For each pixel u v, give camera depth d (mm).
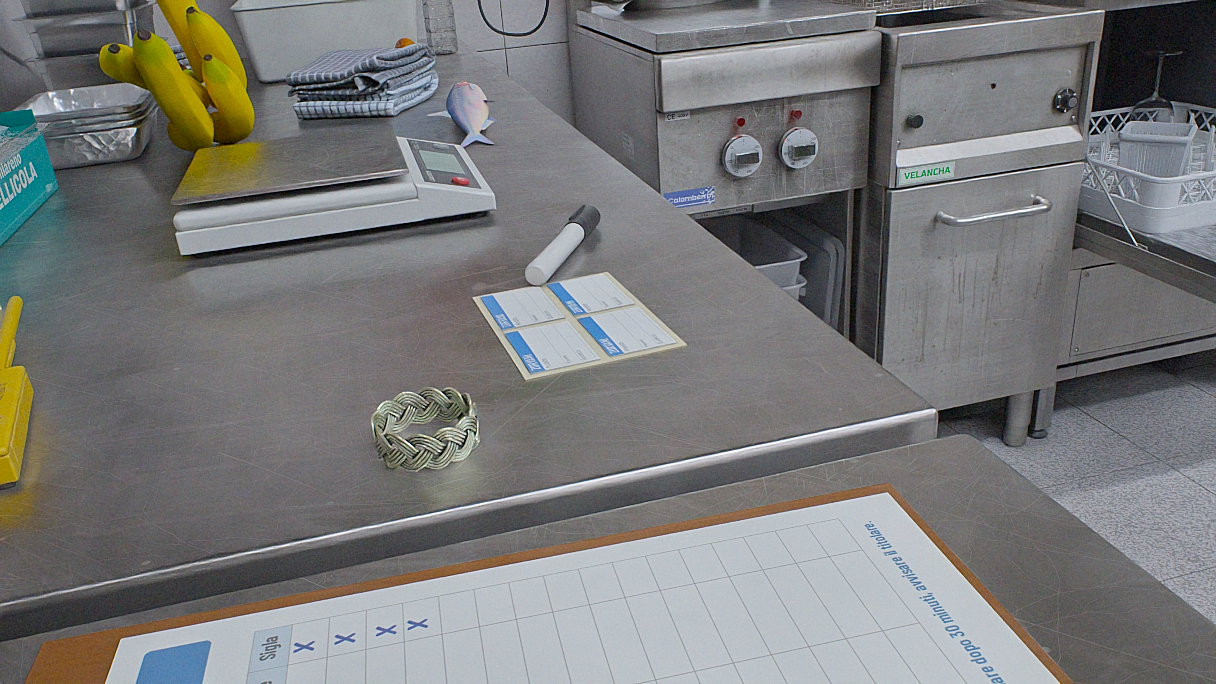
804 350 531
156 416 515
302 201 760
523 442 461
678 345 546
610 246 716
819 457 453
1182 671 301
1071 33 1662
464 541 393
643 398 493
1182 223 1711
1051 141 1738
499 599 351
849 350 527
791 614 332
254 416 506
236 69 1104
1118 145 2187
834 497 396
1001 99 1698
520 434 468
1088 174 1832
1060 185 1775
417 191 780
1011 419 2023
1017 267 1819
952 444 432
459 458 449
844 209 1817
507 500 419
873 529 373
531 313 603
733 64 1561
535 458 447
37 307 685
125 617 363
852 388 487
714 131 1628
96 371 575
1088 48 1701
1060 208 1794
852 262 1862
